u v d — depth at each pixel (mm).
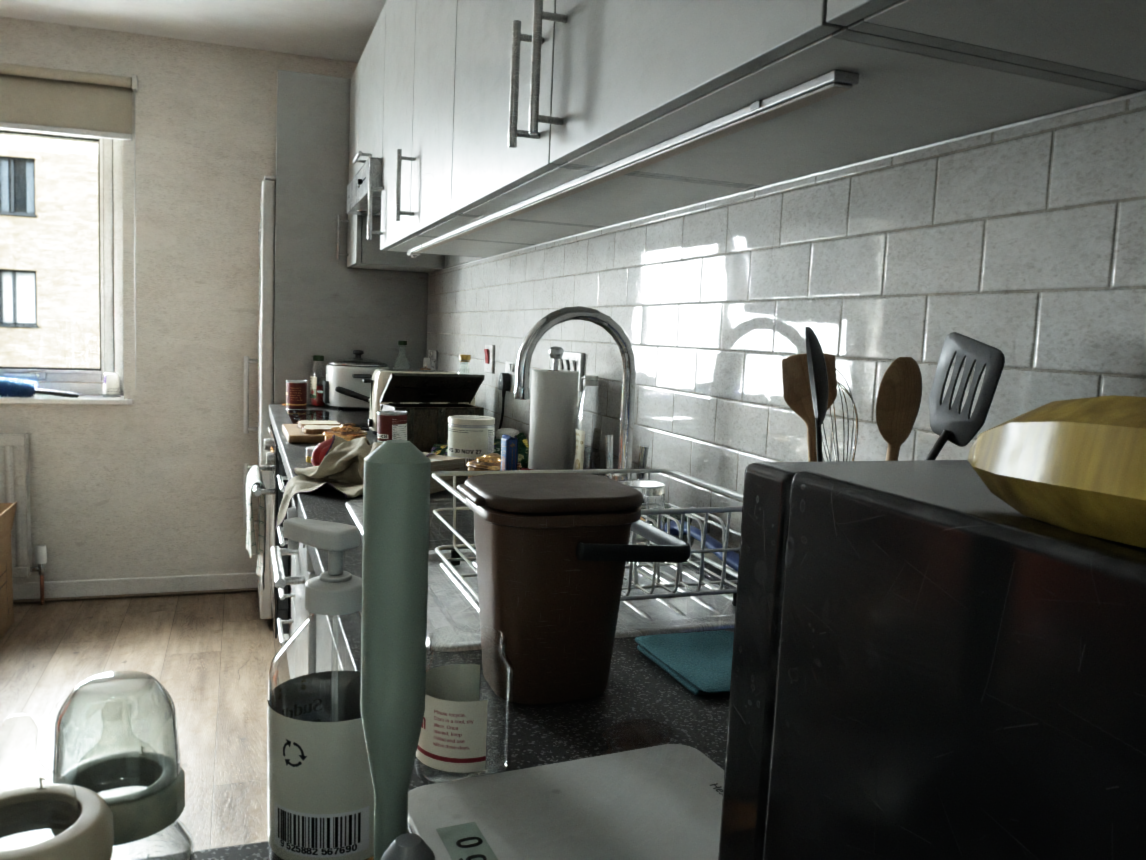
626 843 520
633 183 1315
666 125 948
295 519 493
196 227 3821
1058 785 205
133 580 3886
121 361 3935
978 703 228
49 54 3555
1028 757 213
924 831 245
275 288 3401
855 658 274
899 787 255
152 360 3824
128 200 3718
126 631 3460
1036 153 841
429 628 925
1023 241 856
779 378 1250
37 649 3225
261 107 3853
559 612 741
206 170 3808
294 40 3683
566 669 754
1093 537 212
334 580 474
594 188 1375
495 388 2644
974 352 827
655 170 1205
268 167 3892
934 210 968
